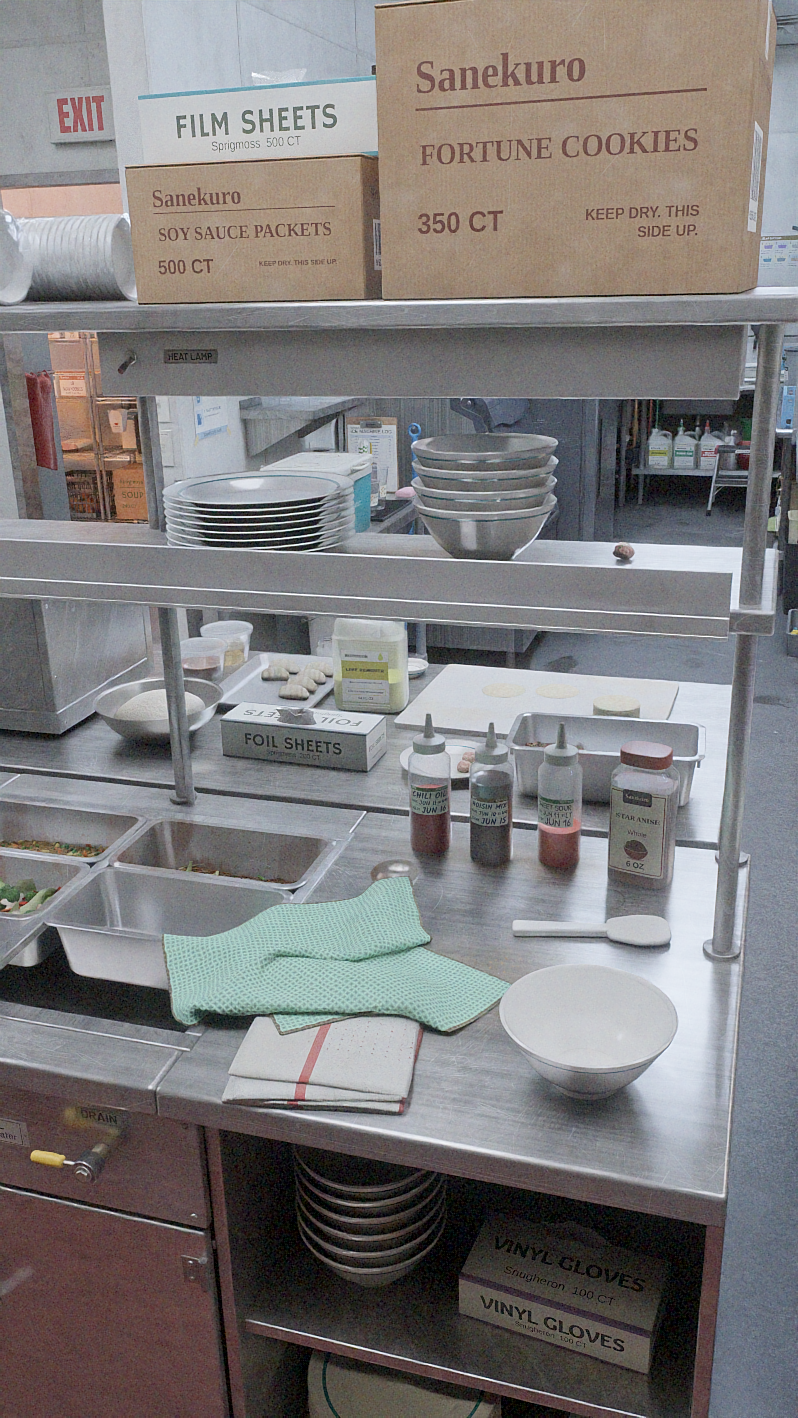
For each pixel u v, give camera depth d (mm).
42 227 1658
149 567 1560
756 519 1340
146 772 2160
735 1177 2417
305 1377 1724
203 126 1469
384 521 4251
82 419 8642
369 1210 1416
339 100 1403
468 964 1539
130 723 2207
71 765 2200
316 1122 1266
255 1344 1520
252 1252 1484
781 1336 2058
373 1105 1269
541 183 1280
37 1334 1550
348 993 1408
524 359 1410
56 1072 1357
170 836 1958
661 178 1240
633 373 1379
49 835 2031
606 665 5510
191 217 1438
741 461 8884
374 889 1684
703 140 1215
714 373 1353
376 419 5042
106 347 1563
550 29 1227
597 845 1845
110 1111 1370
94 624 2391
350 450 5122
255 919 1661
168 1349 1483
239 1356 1472
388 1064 1318
